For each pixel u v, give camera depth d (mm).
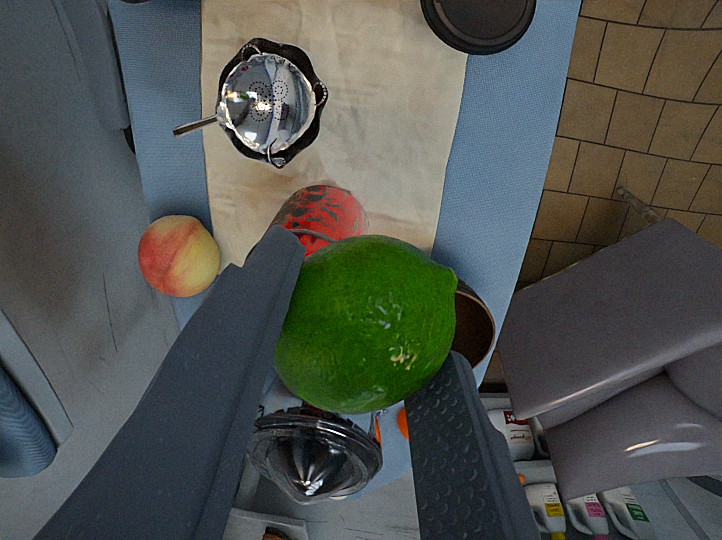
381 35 270
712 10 932
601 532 1235
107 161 645
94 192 618
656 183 1214
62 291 553
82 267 601
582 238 1361
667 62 1001
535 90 284
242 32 271
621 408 1094
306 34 272
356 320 91
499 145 311
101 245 653
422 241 362
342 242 108
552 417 1228
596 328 857
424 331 94
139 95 301
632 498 1334
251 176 338
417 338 93
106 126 511
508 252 365
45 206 508
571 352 854
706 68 1003
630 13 943
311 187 326
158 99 303
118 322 718
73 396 581
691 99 1051
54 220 527
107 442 668
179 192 352
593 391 764
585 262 1056
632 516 1276
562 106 1116
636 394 1091
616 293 893
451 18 172
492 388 1830
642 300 822
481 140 310
